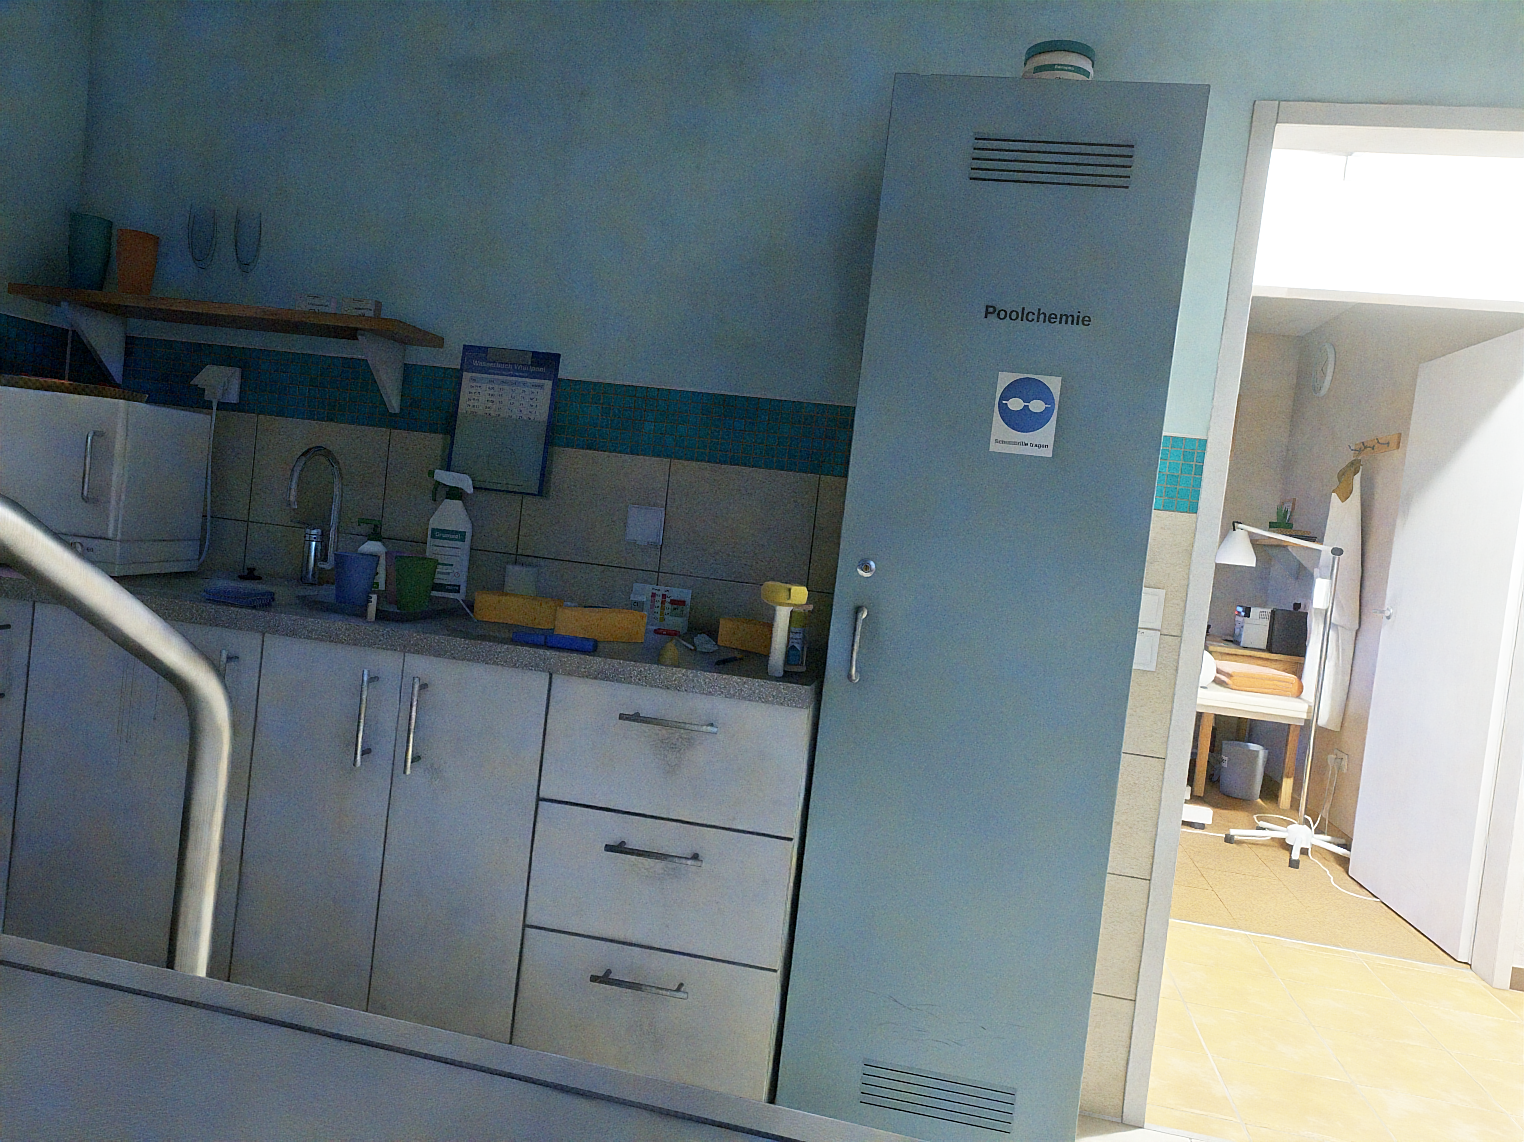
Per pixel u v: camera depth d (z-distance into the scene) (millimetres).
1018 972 1878
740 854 1894
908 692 1898
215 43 2635
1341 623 5136
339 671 2012
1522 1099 2686
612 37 2472
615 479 2494
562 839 1948
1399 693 4235
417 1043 504
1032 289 1847
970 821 1885
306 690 2024
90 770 2102
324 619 1995
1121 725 1839
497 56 2518
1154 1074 2571
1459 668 3805
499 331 2534
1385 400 5149
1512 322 4015
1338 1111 2505
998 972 1884
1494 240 3380
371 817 2008
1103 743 1845
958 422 1873
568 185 2498
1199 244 2273
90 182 2699
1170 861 2301
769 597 1891
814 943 1936
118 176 2686
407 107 2558
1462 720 3745
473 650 1946
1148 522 1824
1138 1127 2324
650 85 2460
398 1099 459
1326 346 6004
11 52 2487
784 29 2407
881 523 1899
